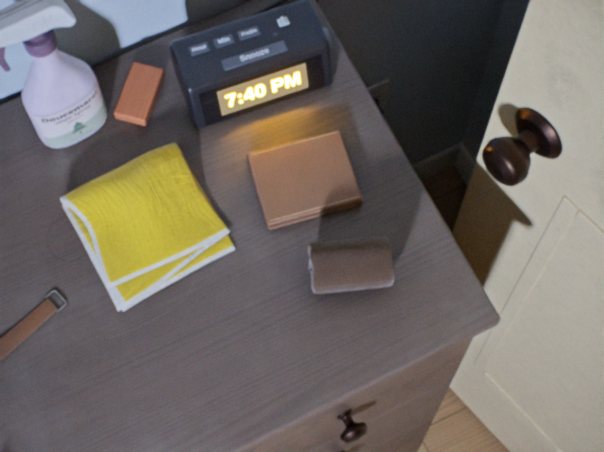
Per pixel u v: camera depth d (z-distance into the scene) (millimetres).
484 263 1430
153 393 1095
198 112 1186
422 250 1155
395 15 1501
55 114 1134
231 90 1175
